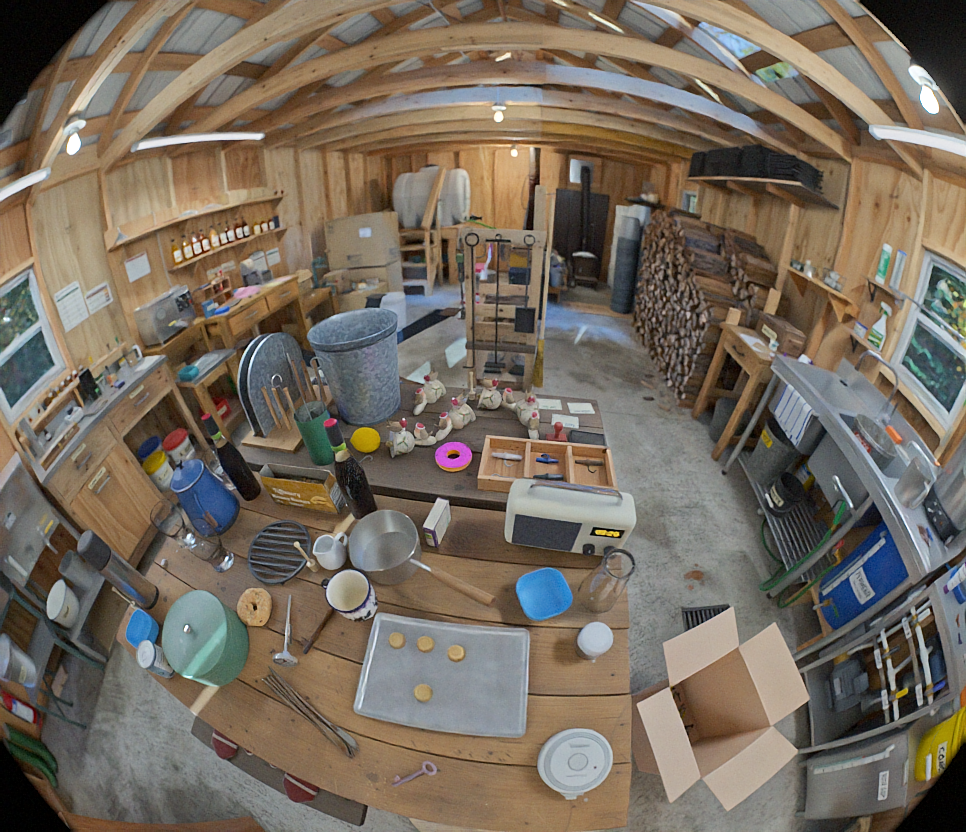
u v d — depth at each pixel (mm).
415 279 4417
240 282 2345
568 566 661
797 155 1028
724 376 2142
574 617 571
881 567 542
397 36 759
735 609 1142
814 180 934
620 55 751
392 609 584
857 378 1026
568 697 449
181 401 1503
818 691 590
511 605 597
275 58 1002
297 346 1087
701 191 2684
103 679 547
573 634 544
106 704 450
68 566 647
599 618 565
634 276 3734
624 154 3442
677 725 538
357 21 1023
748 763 362
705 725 721
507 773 344
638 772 678
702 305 1968
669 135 2015
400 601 598
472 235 1709
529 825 261
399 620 561
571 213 4742
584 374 2753
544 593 610
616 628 547
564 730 400
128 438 1464
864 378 968
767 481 1459
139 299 1324
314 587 604
